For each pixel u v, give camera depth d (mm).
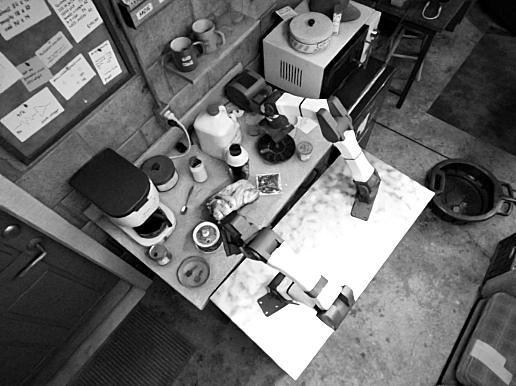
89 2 941
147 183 1128
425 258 2193
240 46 1653
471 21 3140
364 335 2011
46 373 1922
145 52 1211
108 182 1137
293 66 1593
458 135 2596
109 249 1672
